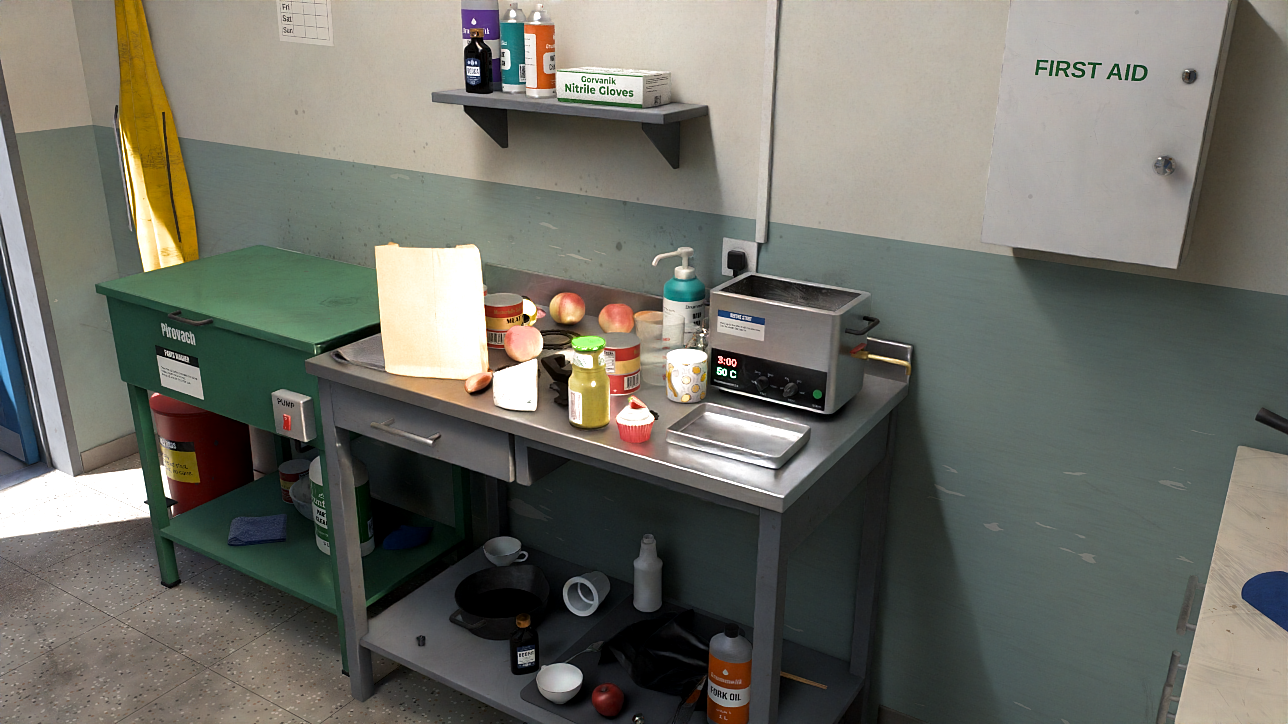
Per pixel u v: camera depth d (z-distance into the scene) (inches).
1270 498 64.03
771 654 70.31
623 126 91.42
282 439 126.05
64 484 139.49
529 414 76.75
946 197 78.03
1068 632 82.97
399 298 81.17
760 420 74.80
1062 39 65.52
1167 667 79.49
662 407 78.29
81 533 127.50
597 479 105.32
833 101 80.54
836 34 78.88
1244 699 46.09
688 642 92.80
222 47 116.61
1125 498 77.43
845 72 79.36
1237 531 60.15
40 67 127.56
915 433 85.02
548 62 88.06
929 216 79.15
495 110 96.21
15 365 139.48
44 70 128.03
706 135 87.30
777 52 81.81
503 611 99.47
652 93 83.87
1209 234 69.35
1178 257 65.63
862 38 77.91
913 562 88.64
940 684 90.75
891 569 90.00
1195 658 48.84
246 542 111.07
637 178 92.22
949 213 78.26
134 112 125.85
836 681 91.43
